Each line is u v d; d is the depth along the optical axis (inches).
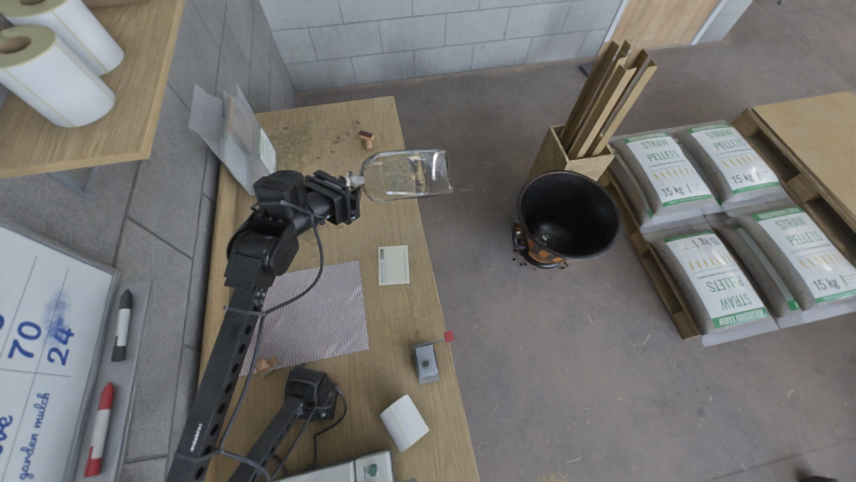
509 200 91.31
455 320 75.88
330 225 46.93
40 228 22.78
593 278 81.28
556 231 82.45
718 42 126.41
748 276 76.18
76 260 22.91
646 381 70.65
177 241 36.78
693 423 67.29
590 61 119.64
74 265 22.71
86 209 26.48
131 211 31.03
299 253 44.86
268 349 39.07
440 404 36.83
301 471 31.74
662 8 110.30
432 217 88.31
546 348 73.45
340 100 107.89
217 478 33.37
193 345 36.35
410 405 34.24
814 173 75.16
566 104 109.17
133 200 31.51
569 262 83.11
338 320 40.79
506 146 100.28
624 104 61.30
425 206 89.86
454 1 94.83
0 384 17.58
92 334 23.11
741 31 130.01
